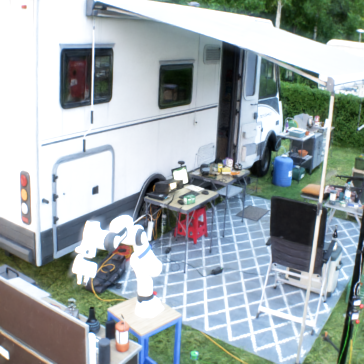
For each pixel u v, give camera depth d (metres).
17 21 4.145
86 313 4.641
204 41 6.581
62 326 2.555
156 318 3.410
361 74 4.309
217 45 6.901
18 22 4.140
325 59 4.898
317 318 4.815
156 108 5.855
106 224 5.333
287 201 4.351
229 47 7.372
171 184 5.727
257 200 8.192
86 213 5.037
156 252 6.042
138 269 3.369
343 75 3.768
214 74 6.990
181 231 6.723
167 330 4.488
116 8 4.799
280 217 4.464
